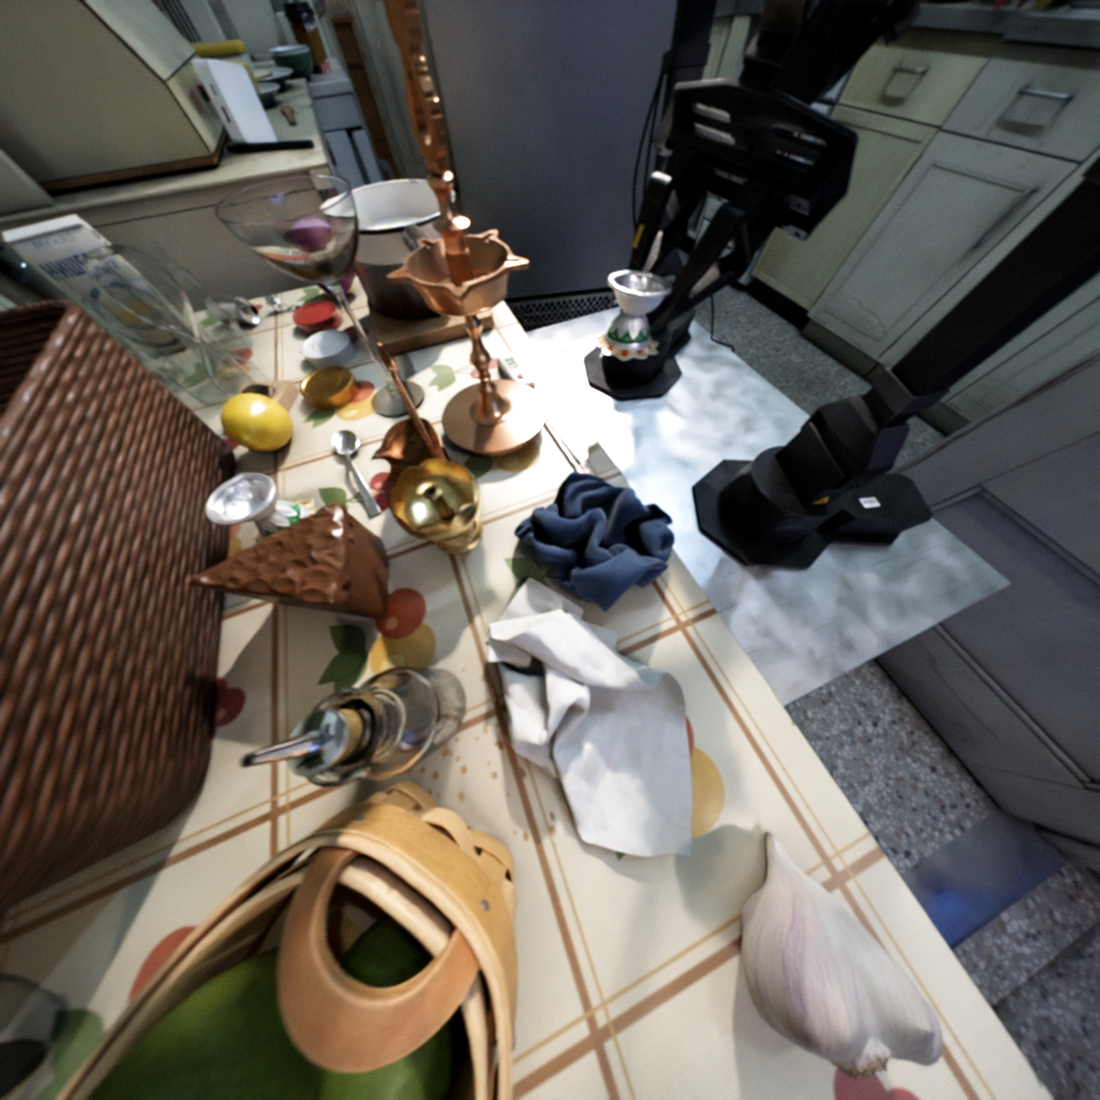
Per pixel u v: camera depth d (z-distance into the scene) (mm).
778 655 357
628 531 253
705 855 166
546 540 246
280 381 349
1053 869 670
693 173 211
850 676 860
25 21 309
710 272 223
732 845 167
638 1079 134
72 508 166
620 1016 142
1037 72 821
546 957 151
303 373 379
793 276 1523
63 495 164
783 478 374
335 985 75
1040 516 526
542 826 174
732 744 188
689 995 144
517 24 678
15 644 131
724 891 160
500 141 823
